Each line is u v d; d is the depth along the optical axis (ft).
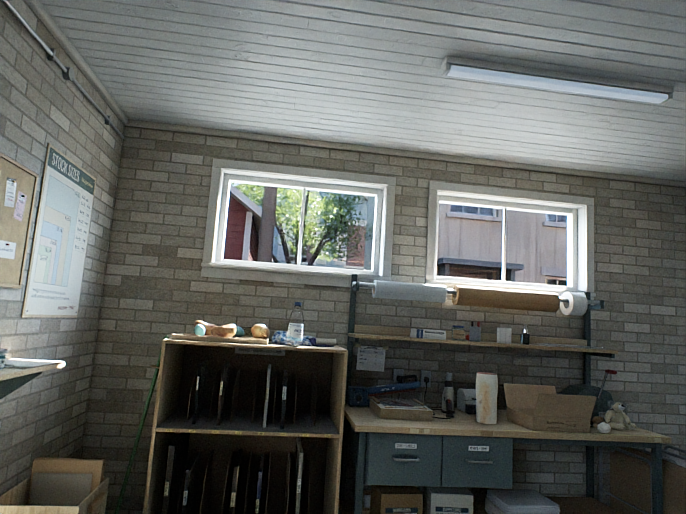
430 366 11.578
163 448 9.518
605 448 11.902
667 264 12.754
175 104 10.297
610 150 11.258
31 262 7.593
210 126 11.384
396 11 6.789
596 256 12.512
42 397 8.381
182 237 11.184
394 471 8.806
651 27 6.768
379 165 12.037
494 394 9.762
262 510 10.608
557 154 11.719
